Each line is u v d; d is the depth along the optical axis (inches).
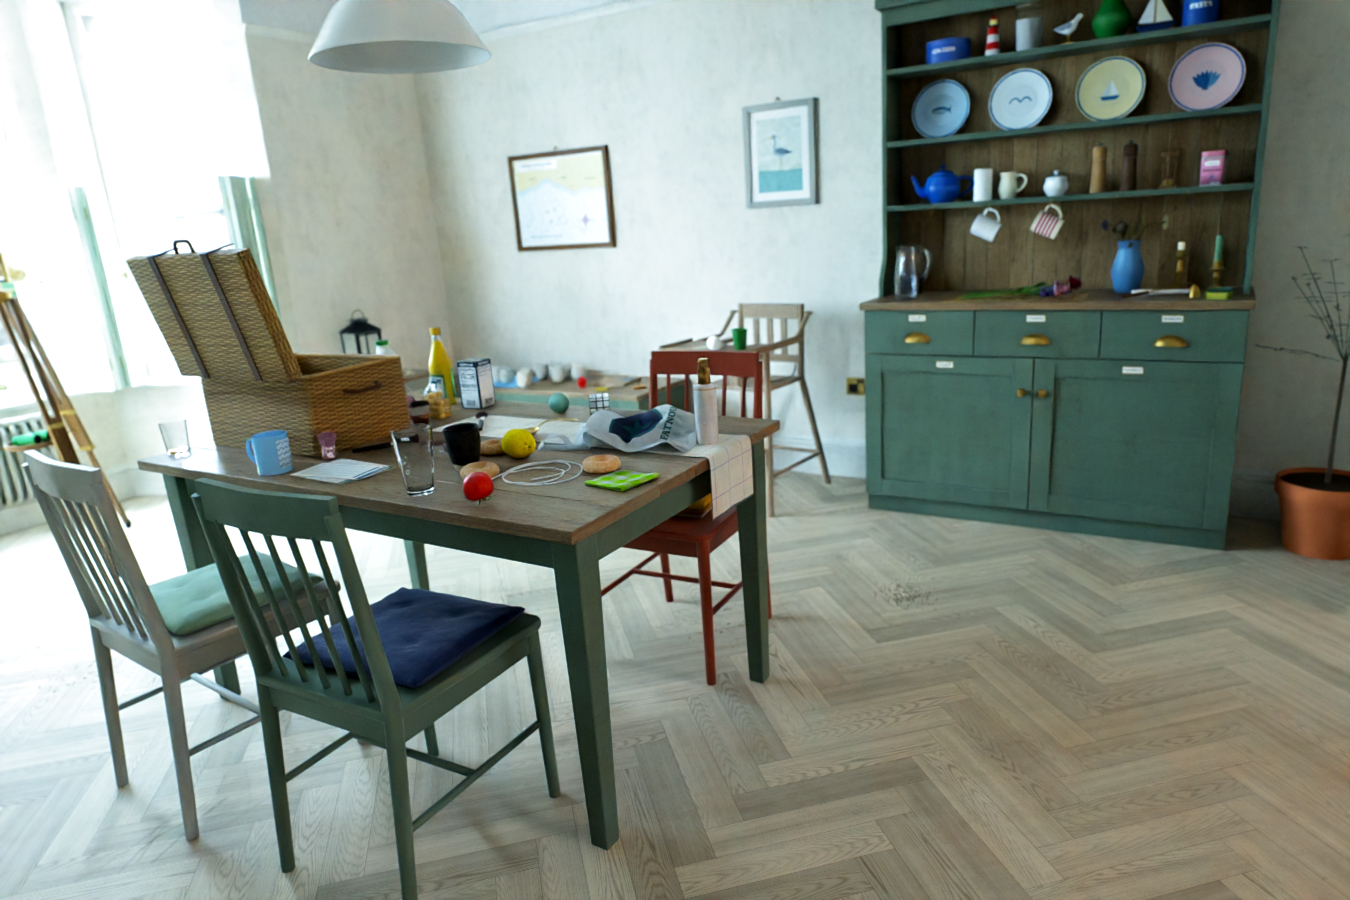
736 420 92.39
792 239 162.63
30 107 166.69
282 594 82.97
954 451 138.64
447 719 94.16
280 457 82.93
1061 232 137.49
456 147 198.84
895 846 71.19
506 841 74.85
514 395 182.90
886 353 140.76
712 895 67.39
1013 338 129.23
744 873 69.40
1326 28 115.97
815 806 76.58
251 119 169.09
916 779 79.23
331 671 68.95
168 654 74.13
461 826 77.12
